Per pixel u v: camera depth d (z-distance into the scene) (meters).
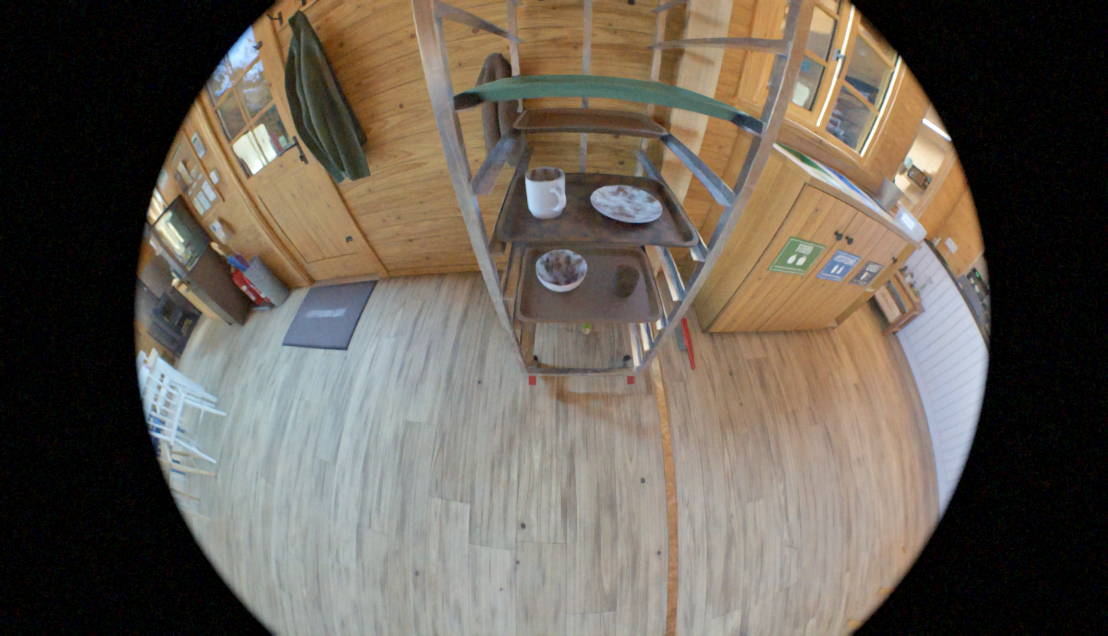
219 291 0.905
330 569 0.457
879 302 1.158
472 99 0.268
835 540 0.452
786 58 0.119
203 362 0.918
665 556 0.625
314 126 0.463
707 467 0.811
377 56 0.421
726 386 1.004
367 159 0.771
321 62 0.300
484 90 0.216
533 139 0.807
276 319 1.243
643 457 0.859
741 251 0.819
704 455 0.841
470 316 1.236
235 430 0.696
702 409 0.953
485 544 0.668
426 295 1.321
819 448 0.760
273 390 0.921
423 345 1.140
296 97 0.366
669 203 0.538
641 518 0.724
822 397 0.909
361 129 0.638
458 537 0.674
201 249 0.662
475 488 0.792
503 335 1.173
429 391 1.009
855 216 0.454
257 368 0.989
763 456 0.800
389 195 0.949
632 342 0.927
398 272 1.392
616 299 0.710
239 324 1.216
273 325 1.209
